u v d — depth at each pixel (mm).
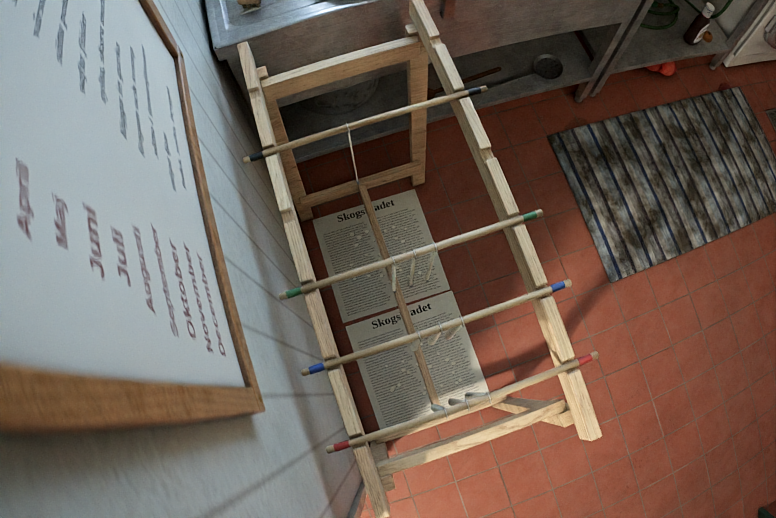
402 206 1892
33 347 198
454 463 1665
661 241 1841
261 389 656
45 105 263
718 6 1895
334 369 833
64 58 300
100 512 215
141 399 280
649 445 1657
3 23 206
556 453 1664
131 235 363
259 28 1069
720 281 1803
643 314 1779
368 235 1866
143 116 464
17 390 164
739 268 1814
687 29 1801
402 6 1129
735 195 1887
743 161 1927
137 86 465
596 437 785
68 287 249
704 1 1980
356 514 937
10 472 155
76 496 200
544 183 1910
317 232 1872
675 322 1768
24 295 203
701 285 1801
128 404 261
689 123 1970
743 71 2059
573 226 1866
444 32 1284
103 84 372
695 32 1759
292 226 882
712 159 1928
